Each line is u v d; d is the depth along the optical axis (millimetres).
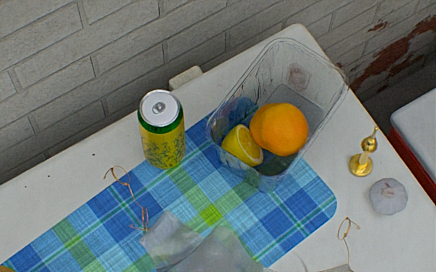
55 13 1217
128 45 1399
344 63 1998
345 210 1330
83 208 1327
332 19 1755
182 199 1333
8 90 1315
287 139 1246
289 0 1580
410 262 1304
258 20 1578
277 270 1299
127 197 1333
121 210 1327
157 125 1211
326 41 1833
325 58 1418
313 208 1329
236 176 1346
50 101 1411
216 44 1566
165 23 1405
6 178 1552
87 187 1341
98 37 1330
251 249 1307
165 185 1340
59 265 1298
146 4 1327
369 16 1848
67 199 1334
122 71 1459
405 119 1900
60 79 1371
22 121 1415
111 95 1509
